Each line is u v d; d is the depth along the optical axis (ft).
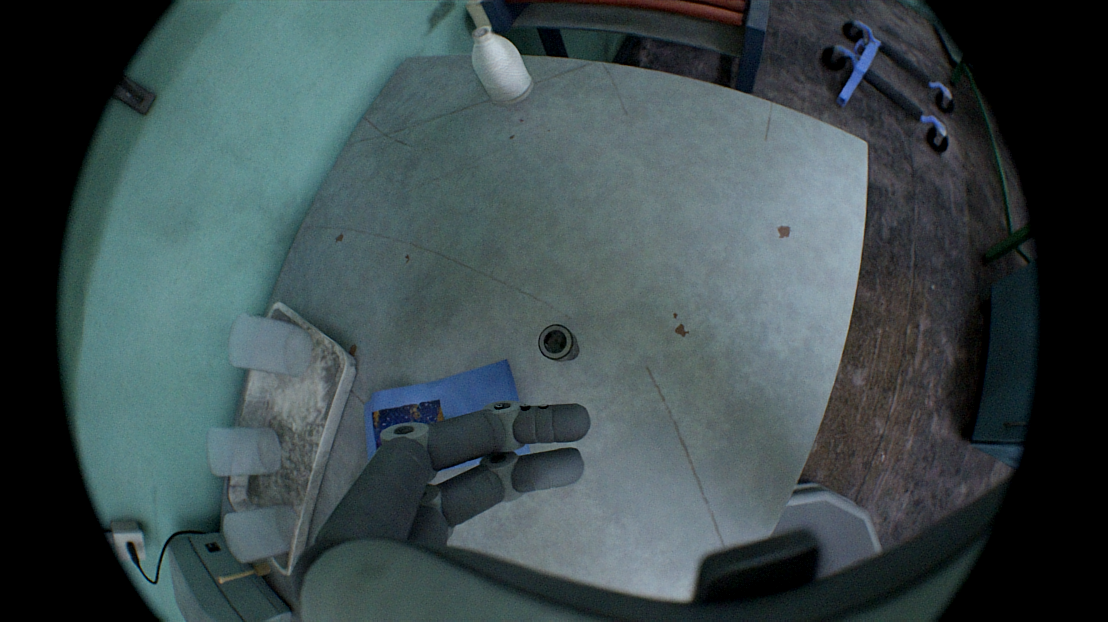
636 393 1.116
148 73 0.592
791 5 4.026
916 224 3.006
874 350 2.988
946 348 2.650
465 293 1.341
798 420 0.961
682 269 1.154
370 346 1.413
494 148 1.452
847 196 1.033
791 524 2.239
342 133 1.748
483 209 1.397
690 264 1.150
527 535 1.105
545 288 1.263
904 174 3.133
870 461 2.764
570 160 1.344
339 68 1.510
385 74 1.798
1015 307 1.672
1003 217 2.396
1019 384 1.417
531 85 1.455
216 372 1.485
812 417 0.949
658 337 1.133
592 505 1.077
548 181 1.348
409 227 1.481
